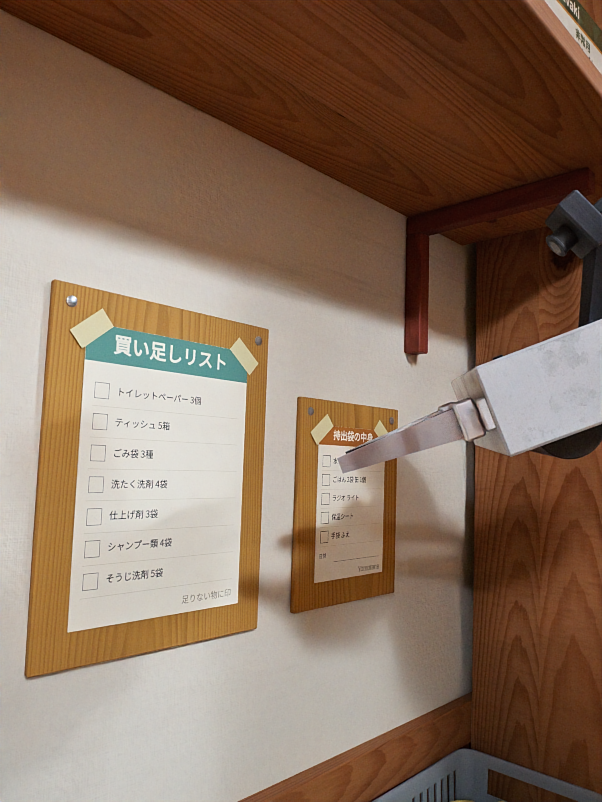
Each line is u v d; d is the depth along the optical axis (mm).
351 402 655
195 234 519
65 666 419
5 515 402
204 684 507
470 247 849
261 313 569
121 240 470
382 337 698
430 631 743
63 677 424
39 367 422
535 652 720
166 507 480
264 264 574
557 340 342
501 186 648
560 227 406
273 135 562
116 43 441
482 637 767
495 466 776
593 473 695
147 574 466
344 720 627
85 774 432
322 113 524
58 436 423
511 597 746
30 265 420
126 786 454
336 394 638
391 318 712
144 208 485
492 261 804
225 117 535
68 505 426
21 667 405
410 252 731
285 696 571
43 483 414
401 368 722
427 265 729
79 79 450
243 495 537
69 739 425
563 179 612
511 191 649
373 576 660
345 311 654
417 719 708
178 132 511
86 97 454
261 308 569
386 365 701
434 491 761
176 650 490
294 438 593
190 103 515
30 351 418
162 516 477
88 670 437
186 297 510
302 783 559
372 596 657
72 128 445
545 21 409
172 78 481
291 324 596
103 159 462
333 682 618
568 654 695
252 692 543
